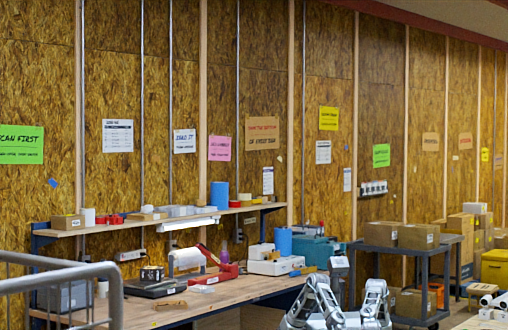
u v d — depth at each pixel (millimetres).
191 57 5652
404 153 8719
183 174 5617
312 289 3572
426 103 9228
